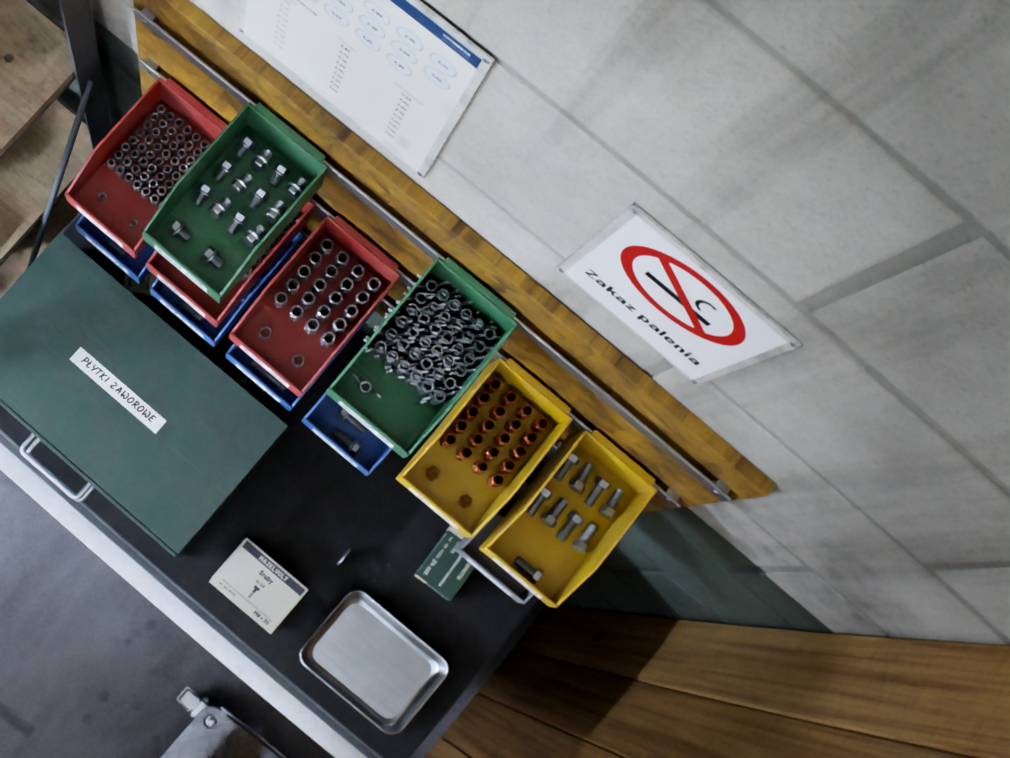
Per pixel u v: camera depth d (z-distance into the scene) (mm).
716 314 1046
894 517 1102
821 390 1019
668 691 1822
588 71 903
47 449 1949
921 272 784
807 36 691
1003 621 1092
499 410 1545
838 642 1454
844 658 1410
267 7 1222
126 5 1541
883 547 1173
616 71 875
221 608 1895
